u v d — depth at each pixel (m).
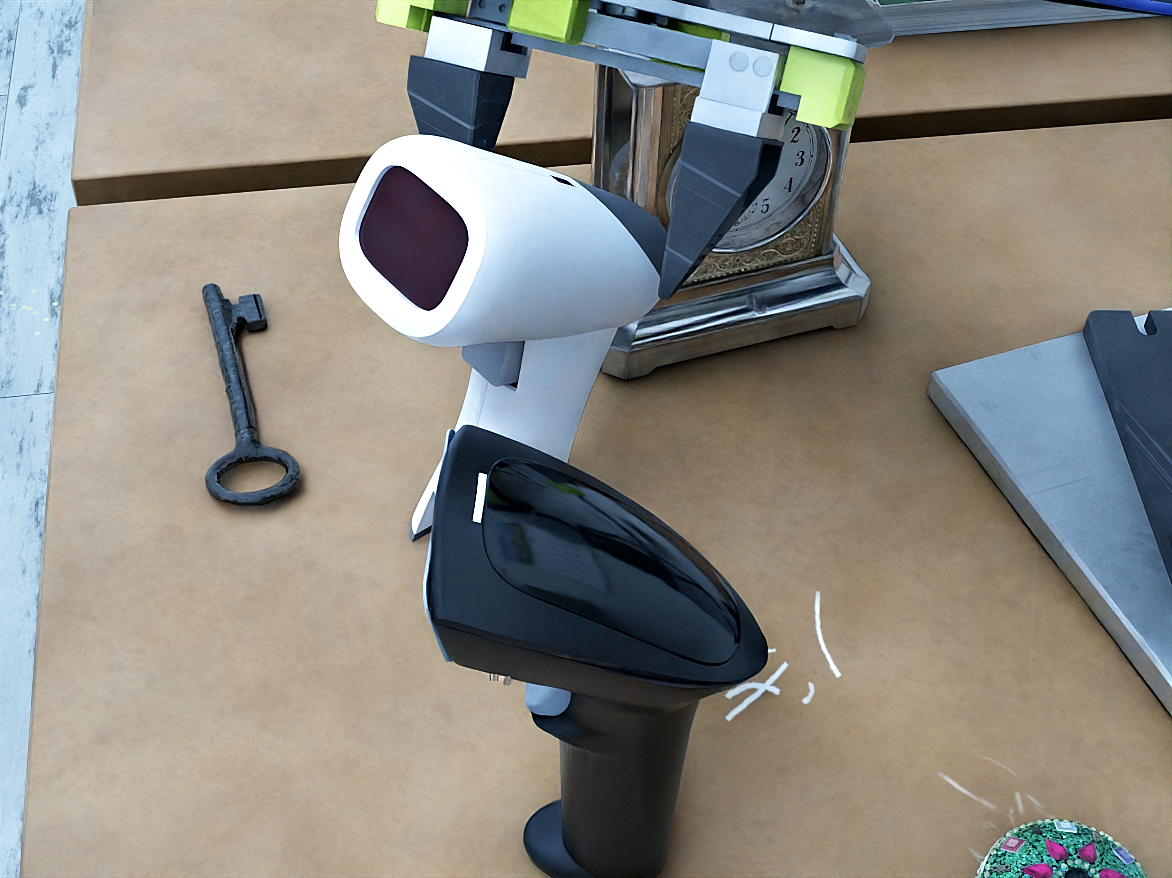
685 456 0.650
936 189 0.779
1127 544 0.606
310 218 0.749
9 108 2.342
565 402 0.574
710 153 0.524
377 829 0.529
